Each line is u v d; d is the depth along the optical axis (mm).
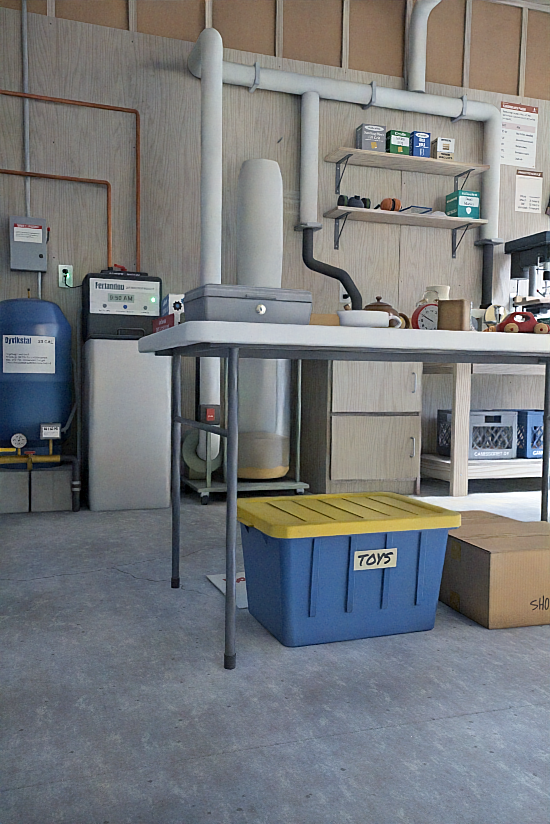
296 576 1651
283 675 1523
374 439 3842
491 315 4168
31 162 3699
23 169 3689
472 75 4519
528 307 4335
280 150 4123
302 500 1980
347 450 3794
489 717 1353
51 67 3708
